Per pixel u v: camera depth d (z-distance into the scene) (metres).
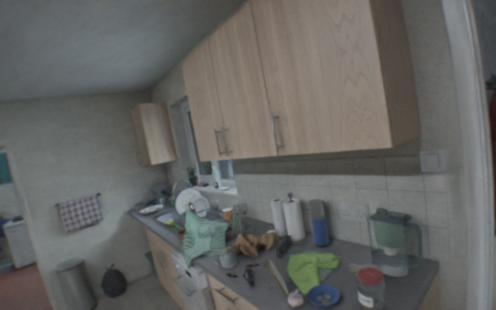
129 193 3.005
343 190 1.227
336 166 1.231
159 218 2.513
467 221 0.821
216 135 1.402
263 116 1.119
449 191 0.865
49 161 2.480
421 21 0.821
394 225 0.879
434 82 0.835
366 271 0.778
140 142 2.936
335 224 1.307
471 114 0.757
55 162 2.517
